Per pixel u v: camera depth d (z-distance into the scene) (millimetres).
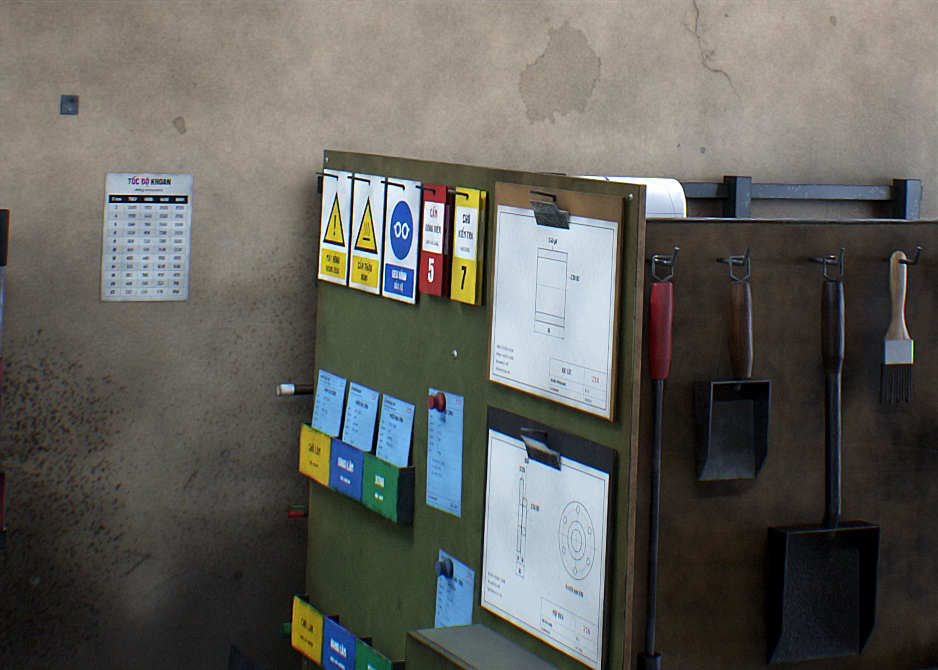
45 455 4589
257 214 4833
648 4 5342
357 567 2798
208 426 4764
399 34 5014
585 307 2238
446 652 2313
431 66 5051
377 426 2763
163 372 4718
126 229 4686
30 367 4578
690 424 2685
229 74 4811
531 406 2358
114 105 4682
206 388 4765
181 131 4753
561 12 5222
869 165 5654
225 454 4782
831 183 5594
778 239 2756
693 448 2686
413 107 5026
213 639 4757
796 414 2762
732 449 2674
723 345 2712
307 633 2889
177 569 4721
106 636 4641
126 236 4685
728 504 2709
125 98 4694
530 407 2360
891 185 5642
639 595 2643
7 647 4539
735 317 2643
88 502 4630
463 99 5089
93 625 4628
